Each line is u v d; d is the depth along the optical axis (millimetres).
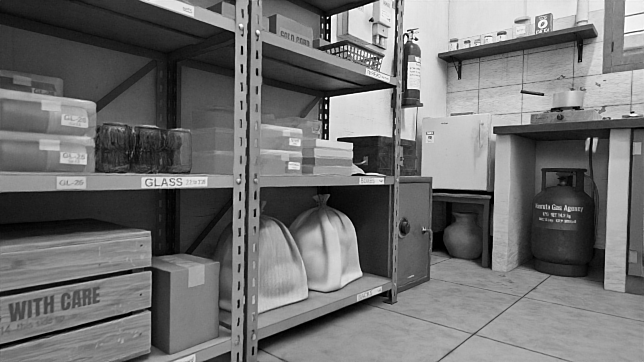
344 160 1526
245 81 1111
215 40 1201
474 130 2490
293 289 1424
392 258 1834
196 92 1522
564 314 1639
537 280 2166
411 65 2427
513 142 2341
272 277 1350
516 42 2615
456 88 3092
